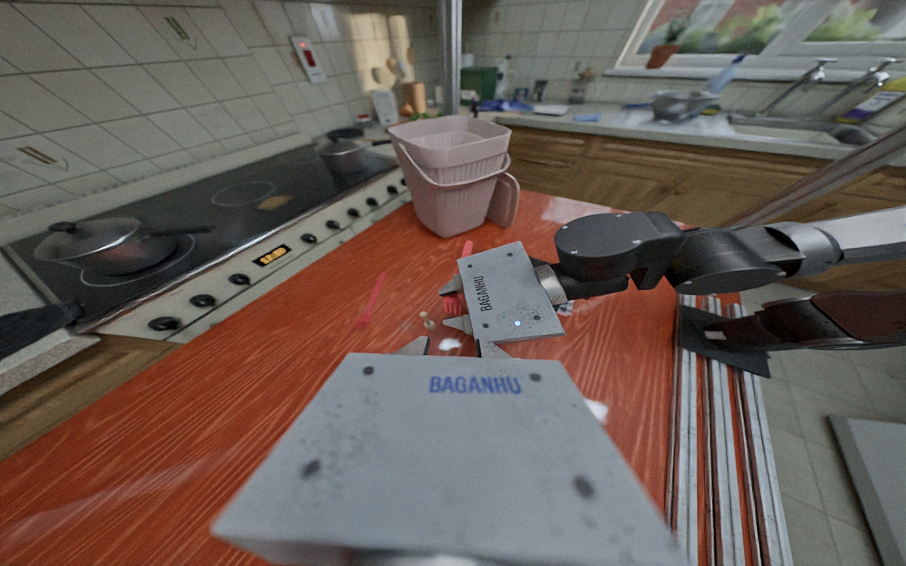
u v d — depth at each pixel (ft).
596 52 3.826
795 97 3.338
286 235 1.910
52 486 0.967
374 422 0.305
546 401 0.339
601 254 0.474
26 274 1.519
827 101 3.248
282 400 1.171
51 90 1.646
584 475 0.245
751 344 1.092
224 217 1.906
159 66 1.956
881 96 2.870
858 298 0.805
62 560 0.828
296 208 1.975
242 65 2.349
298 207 1.986
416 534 0.200
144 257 1.454
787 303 0.964
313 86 2.959
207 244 1.663
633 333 1.374
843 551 2.261
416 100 3.940
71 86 1.697
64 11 1.547
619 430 1.049
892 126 3.011
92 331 1.261
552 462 0.257
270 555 0.246
